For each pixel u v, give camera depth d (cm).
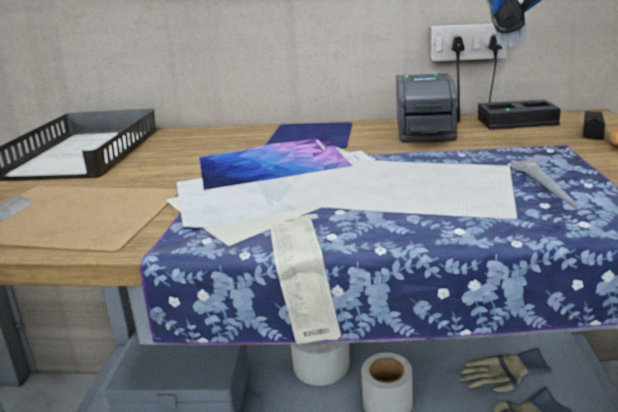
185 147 120.6
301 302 69.6
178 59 134.8
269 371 131.6
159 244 74.5
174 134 132.0
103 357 159.2
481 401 117.5
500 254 67.6
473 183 90.5
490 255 67.6
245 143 121.4
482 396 119.0
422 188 89.6
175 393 110.6
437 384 123.9
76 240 76.0
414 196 86.5
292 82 135.5
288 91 136.1
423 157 105.1
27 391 152.9
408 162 102.8
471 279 68.1
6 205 87.4
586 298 68.6
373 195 87.7
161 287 69.6
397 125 129.4
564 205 79.7
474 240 70.8
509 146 109.0
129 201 90.0
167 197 91.1
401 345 138.9
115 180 101.3
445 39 127.9
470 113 136.3
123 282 70.5
